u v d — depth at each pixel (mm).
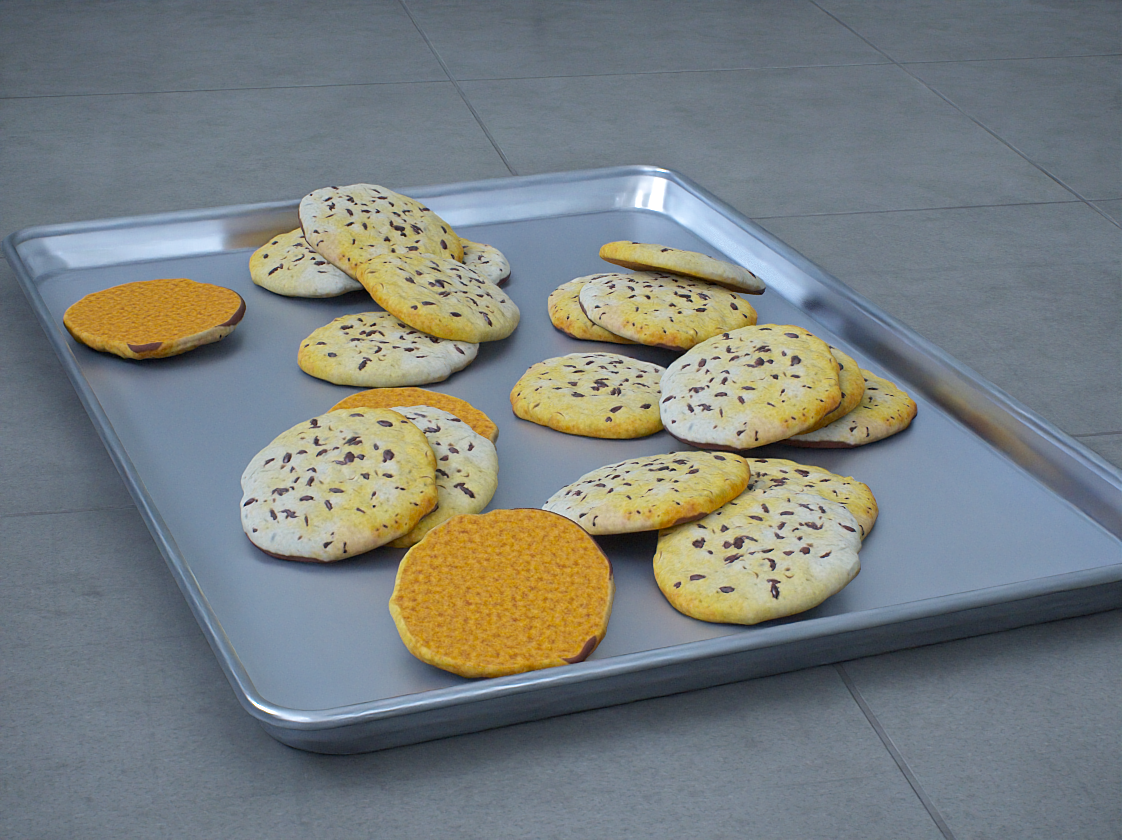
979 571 918
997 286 1232
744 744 796
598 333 1139
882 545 938
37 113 1509
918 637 856
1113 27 1784
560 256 1262
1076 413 1072
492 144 1461
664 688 820
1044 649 862
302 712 761
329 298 1194
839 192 1381
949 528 954
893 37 1742
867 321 1132
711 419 1002
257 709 766
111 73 1605
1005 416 1024
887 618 835
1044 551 936
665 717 811
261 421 1045
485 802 759
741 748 793
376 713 766
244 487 941
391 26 1746
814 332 1161
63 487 978
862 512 946
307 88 1578
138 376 1092
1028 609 869
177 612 877
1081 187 1399
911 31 1761
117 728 798
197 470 994
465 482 945
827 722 810
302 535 912
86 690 822
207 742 791
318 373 1087
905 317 1186
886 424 1034
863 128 1510
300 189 1368
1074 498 974
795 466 978
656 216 1329
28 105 1526
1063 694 831
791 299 1198
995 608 861
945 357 1068
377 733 779
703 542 901
